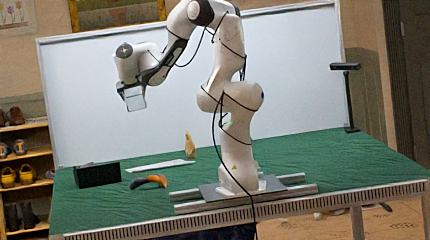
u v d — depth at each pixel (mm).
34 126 7541
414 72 7741
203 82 5234
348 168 4402
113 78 5180
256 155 4906
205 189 4180
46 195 7967
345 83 5137
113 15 7855
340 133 5175
